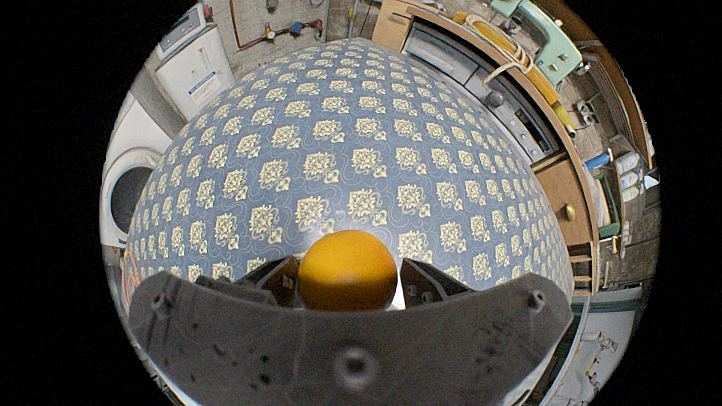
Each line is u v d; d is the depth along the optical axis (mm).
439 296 52
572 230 326
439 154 186
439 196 170
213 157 114
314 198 137
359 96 181
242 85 142
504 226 191
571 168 231
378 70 211
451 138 202
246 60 477
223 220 108
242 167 124
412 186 164
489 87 294
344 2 419
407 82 218
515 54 188
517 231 200
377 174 158
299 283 74
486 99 333
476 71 279
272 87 154
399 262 143
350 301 65
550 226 252
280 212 127
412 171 169
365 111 176
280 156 137
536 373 154
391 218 151
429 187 170
